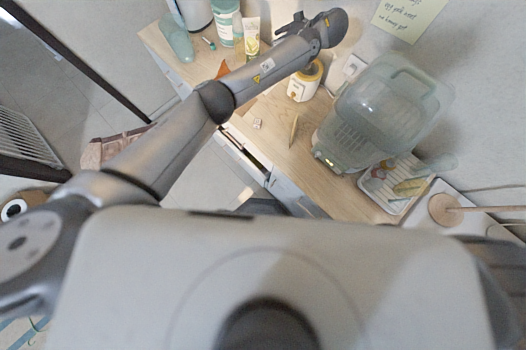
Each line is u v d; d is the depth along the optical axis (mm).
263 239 112
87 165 1544
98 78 1149
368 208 650
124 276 106
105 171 214
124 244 111
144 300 103
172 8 786
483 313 101
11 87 1824
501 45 368
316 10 588
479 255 154
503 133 464
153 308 102
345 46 602
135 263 108
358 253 109
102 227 114
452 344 96
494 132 476
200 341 98
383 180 666
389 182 664
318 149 651
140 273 106
